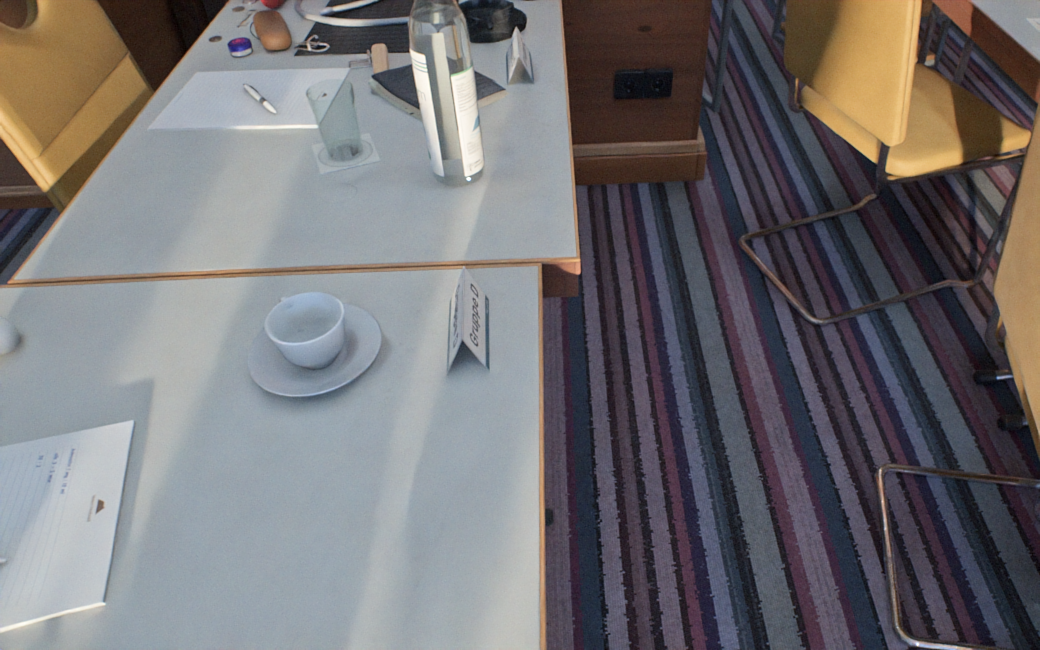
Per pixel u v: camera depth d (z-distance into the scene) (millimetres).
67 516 687
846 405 1718
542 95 1278
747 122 2663
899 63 1417
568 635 1348
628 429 1681
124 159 1164
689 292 2012
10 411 790
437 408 781
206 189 1092
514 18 1472
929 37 2340
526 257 960
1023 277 1063
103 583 638
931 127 1709
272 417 777
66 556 657
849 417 1692
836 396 1738
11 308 912
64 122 1205
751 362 1821
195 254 980
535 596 630
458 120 1004
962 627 1331
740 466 1603
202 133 1214
